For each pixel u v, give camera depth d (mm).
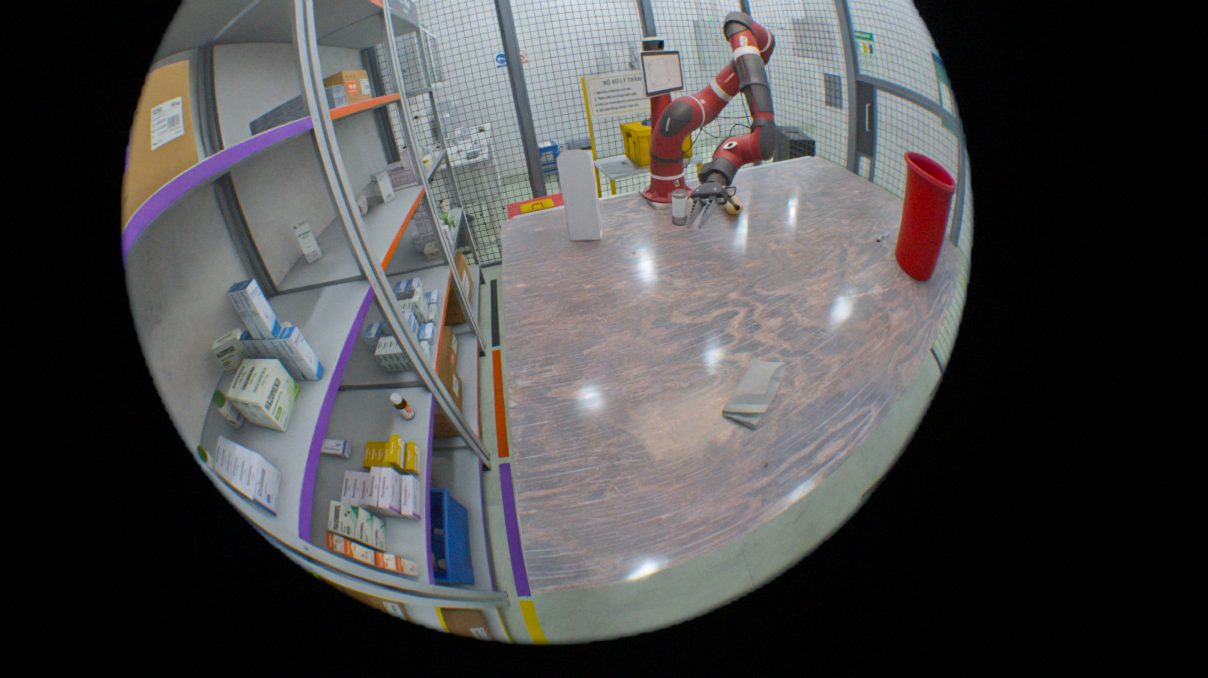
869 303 542
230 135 653
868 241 743
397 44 2097
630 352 677
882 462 388
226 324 535
